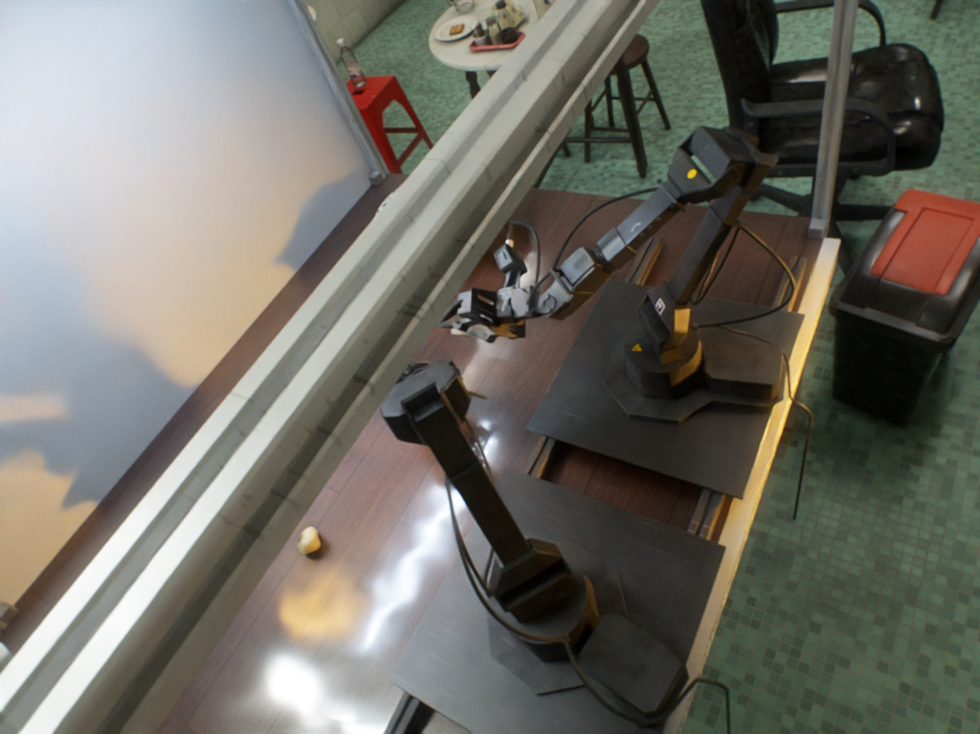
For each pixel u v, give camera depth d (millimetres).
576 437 1104
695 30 3335
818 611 1532
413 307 224
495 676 901
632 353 1078
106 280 1298
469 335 1067
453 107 3561
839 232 2102
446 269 232
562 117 274
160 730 1030
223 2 1372
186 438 1435
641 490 1049
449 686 911
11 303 1163
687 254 956
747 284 1248
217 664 1074
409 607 1040
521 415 1211
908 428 1740
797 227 1302
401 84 3926
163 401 1466
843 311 1513
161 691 164
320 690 997
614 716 828
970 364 1799
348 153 1769
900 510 1617
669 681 788
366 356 202
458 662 928
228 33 1398
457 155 249
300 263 1714
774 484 1753
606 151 2905
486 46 2179
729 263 1295
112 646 152
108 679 150
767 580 1608
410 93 3816
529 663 890
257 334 1592
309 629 1066
